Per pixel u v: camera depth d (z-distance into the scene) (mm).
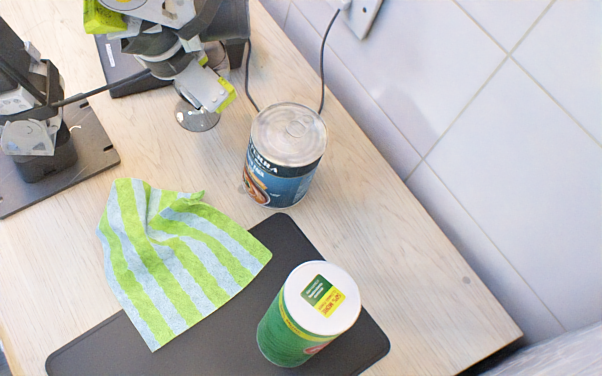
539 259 602
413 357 643
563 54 480
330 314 492
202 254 687
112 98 818
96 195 751
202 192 728
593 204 515
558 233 565
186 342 660
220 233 714
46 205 748
